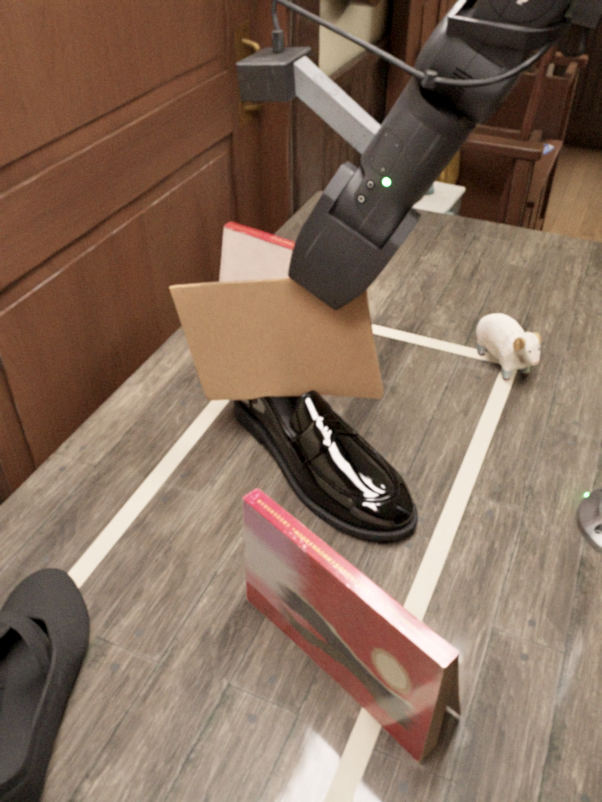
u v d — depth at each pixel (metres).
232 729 0.608
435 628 0.683
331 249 0.659
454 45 0.534
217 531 0.773
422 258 1.234
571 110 3.661
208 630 0.681
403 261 1.226
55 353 1.060
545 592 0.715
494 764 0.586
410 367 0.997
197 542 0.762
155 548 0.755
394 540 0.765
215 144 1.336
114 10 0.986
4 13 0.819
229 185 1.427
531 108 1.829
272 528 0.603
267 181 1.536
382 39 1.806
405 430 0.898
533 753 0.593
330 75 1.565
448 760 0.589
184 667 0.652
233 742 0.600
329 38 1.523
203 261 1.401
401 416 0.918
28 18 0.853
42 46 0.884
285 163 1.494
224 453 0.865
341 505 0.761
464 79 0.542
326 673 0.648
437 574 0.731
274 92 0.624
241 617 0.692
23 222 0.929
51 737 0.575
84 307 1.096
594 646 0.669
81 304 1.087
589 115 3.637
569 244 1.276
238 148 1.407
